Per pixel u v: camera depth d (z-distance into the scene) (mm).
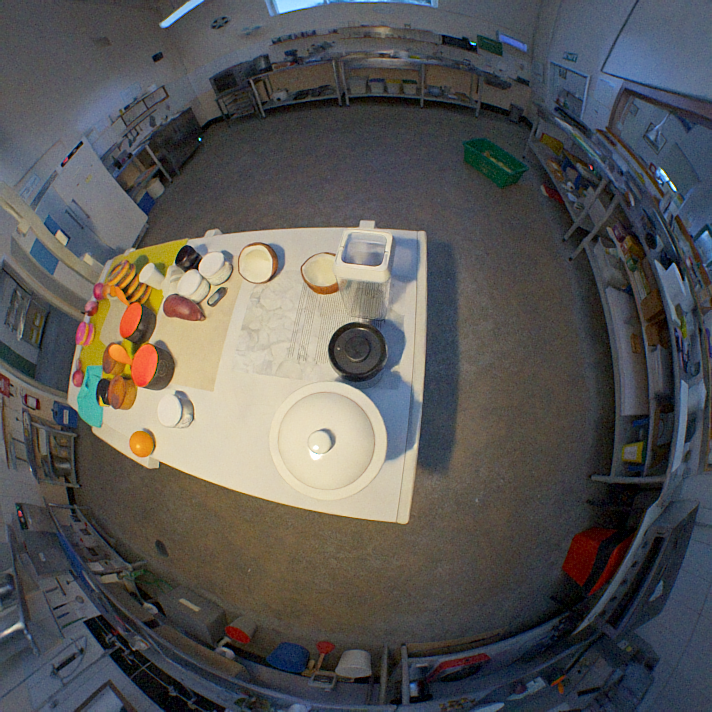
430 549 1148
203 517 1301
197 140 2427
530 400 1312
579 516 1035
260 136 2441
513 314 1466
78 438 1555
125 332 626
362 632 993
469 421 1327
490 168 1704
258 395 576
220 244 728
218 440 555
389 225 1743
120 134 1198
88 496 1368
